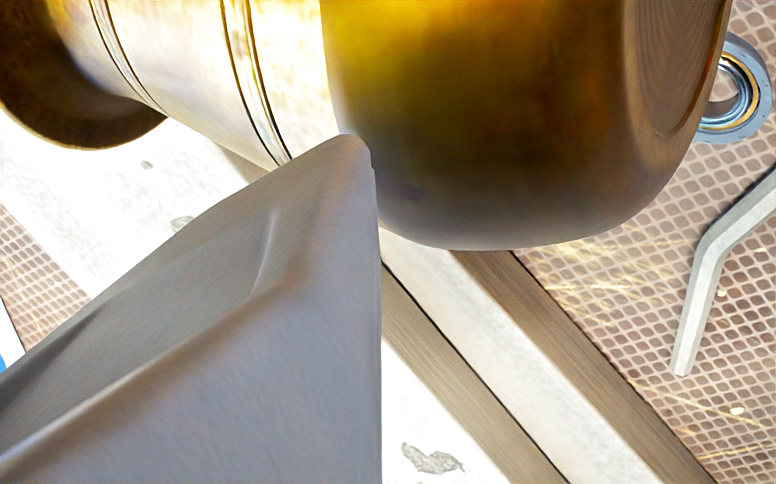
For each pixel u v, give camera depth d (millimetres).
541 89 205
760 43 336
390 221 238
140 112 313
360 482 53
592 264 413
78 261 431
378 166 222
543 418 438
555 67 203
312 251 66
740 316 405
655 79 235
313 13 206
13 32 262
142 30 238
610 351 438
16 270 531
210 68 231
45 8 256
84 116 293
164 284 78
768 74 341
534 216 230
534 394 431
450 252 401
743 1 329
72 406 70
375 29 203
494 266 413
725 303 404
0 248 524
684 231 390
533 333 416
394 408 424
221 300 71
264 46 217
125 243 415
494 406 435
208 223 85
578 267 416
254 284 65
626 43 210
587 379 428
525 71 203
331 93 213
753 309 401
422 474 445
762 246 383
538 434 445
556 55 202
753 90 339
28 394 75
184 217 396
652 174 242
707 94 275
